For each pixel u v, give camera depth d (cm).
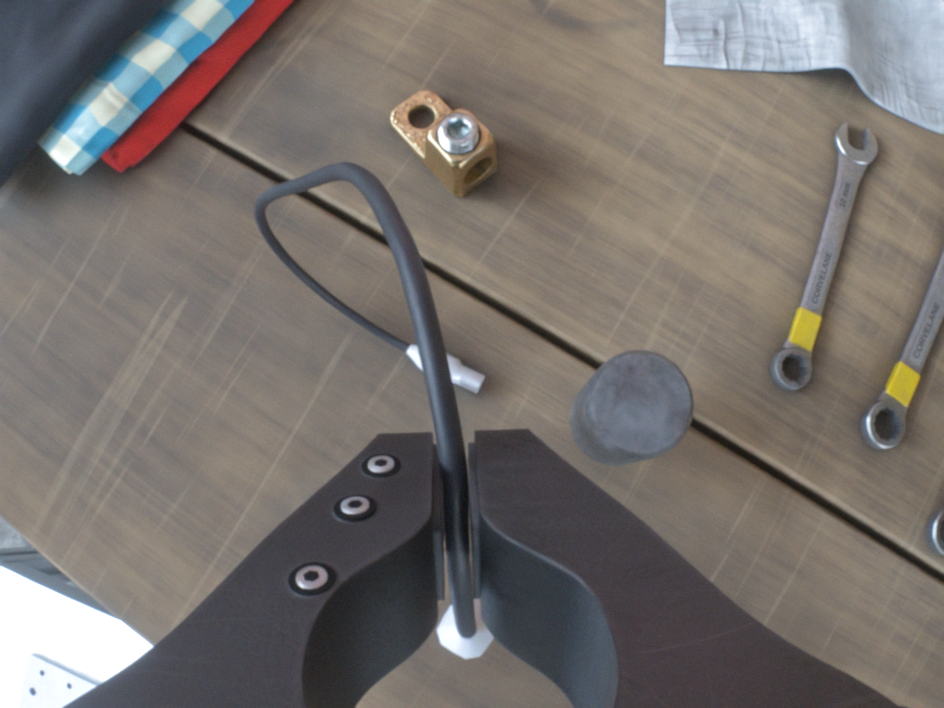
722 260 30.8
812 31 31.9
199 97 32.9
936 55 32.1
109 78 31.4
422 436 11.1
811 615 27.6
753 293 30.5
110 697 6.6
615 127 32.3
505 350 30.4
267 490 29.6
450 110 32.1
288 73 33.5
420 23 33.7
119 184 32.7
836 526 28.4
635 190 31.6
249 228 31.9
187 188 32.5
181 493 29.7
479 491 9.8
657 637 7.3
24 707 64.9
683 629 7.4
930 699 26.4
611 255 31.1
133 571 29.1
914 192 31.2
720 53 32.8
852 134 31.9
